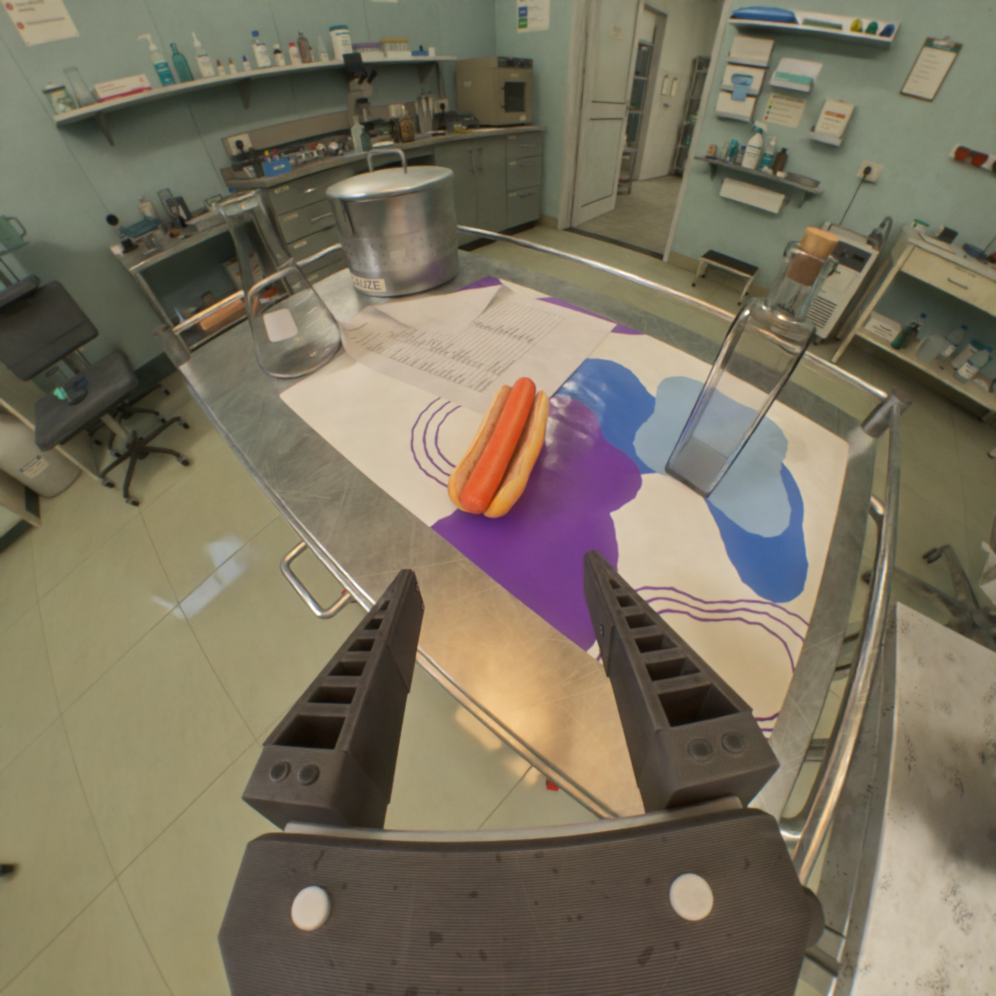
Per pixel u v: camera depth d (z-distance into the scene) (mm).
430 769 848
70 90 856
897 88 1056
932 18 815
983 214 1125
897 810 173
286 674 976
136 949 536
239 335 430
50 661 936
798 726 175
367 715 78
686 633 212
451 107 2168
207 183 1471
